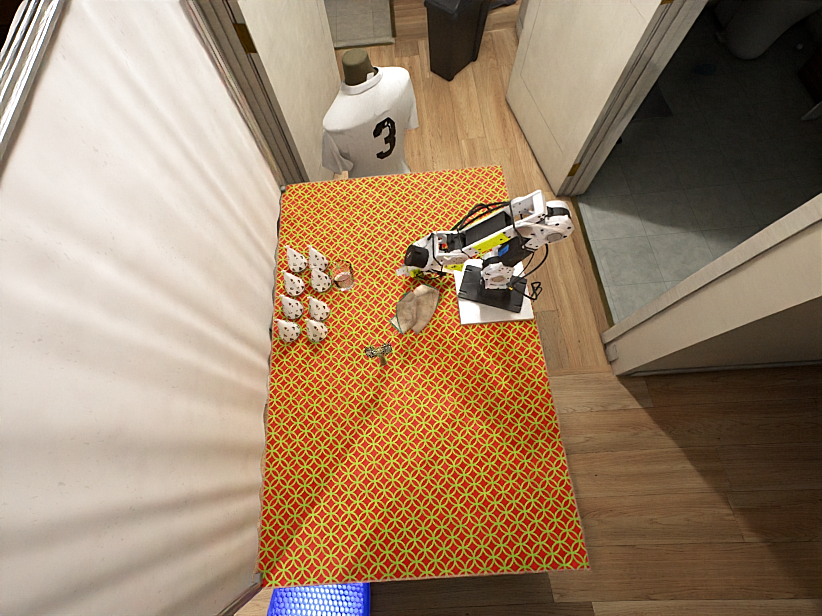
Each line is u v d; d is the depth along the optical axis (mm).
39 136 479
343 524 972
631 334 1623
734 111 2339
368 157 1796
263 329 1142
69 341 489
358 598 1503
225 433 849
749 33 2388
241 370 969
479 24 2430
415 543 947
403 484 1000
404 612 1492
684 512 1564
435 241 951
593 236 2076
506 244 959
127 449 568
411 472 1010
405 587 1522
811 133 2239
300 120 1738
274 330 1188
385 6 2950
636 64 1467
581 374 1798
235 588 857
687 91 2426
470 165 2314
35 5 473
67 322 486
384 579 922
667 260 1995
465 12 2210
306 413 1085
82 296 514
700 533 1536
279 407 1096
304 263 1251
